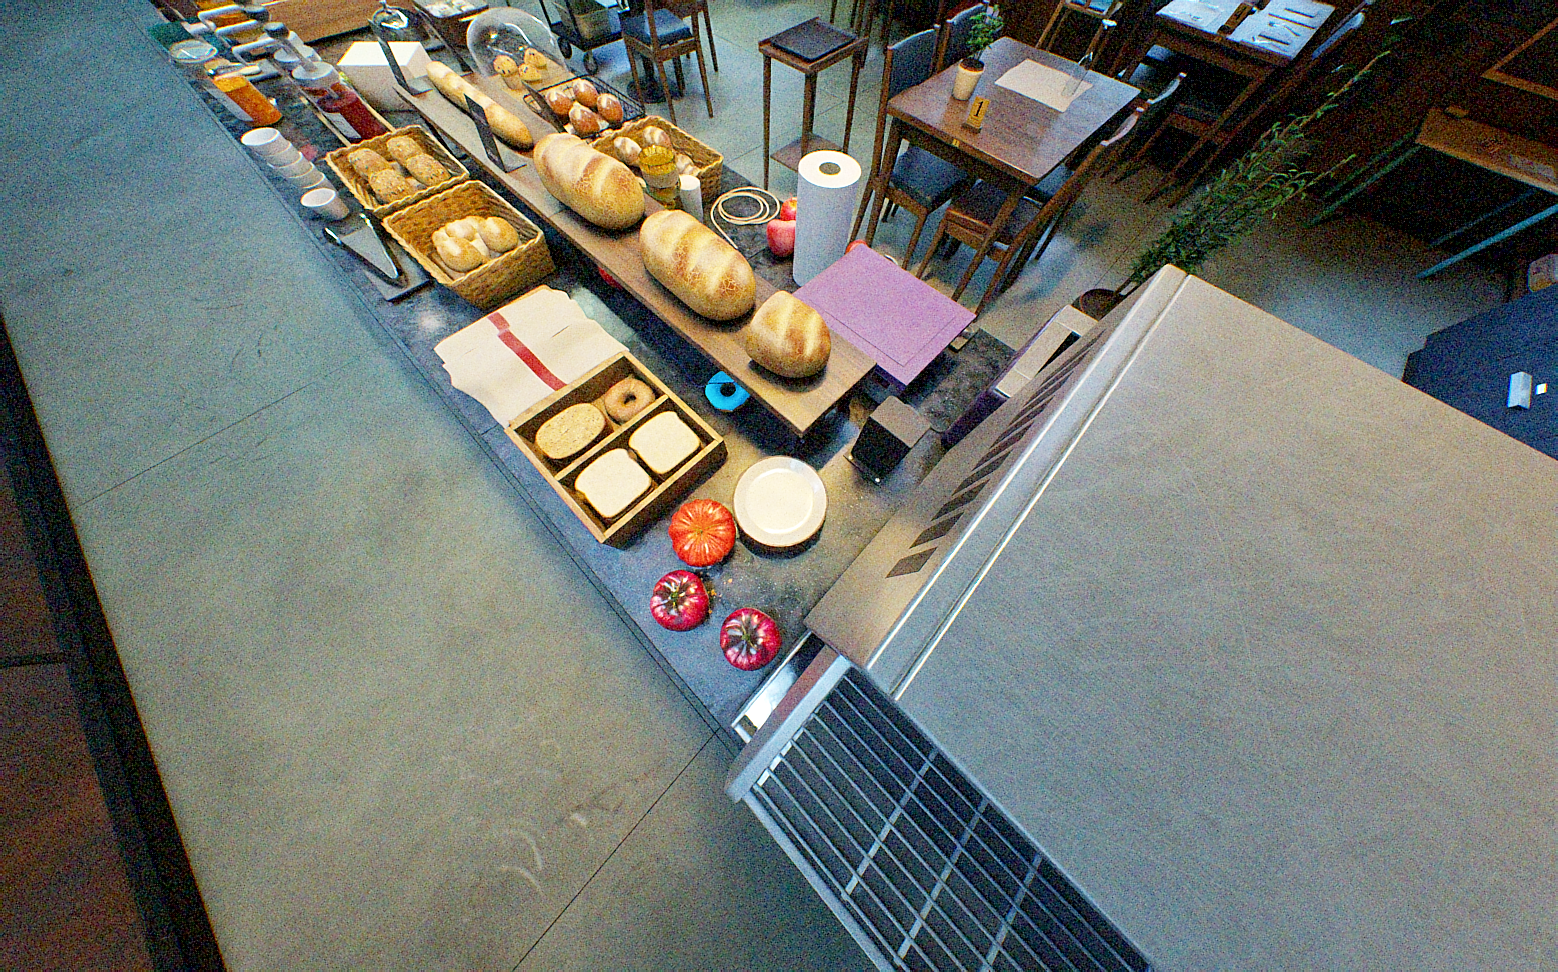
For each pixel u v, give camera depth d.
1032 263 2.256
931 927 0.227
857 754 0.261
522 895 1.064
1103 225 2.436
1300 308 2.187
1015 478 0.213
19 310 1.823
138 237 2.053
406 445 1.613
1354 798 0.158
